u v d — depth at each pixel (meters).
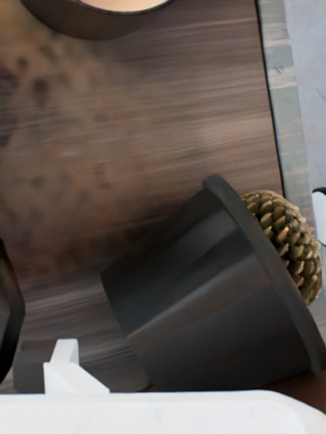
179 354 0.299
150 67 0.379
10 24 0.352
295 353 0.303
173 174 0.388
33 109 0.359
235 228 0.300
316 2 1.141
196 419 0.116
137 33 0.375
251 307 0.292
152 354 0.300
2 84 0.353
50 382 0.156
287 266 0.319
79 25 0.332
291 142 0.410
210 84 0.391
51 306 0.371
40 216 0.365
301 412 0.116
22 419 0.116
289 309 0.288
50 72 0.361
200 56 0.388
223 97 0.394
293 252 0.315
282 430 0.111
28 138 0.360
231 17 0.392
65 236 0.370
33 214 0.364
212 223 0.307
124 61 0.373
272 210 0.328
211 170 0.395
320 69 1.153
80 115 0.367
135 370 0.390
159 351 0.300
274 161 0.408
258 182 0.406
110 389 0.386
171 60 0.382
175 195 0.389
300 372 0.350
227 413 0.118
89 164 0.371
